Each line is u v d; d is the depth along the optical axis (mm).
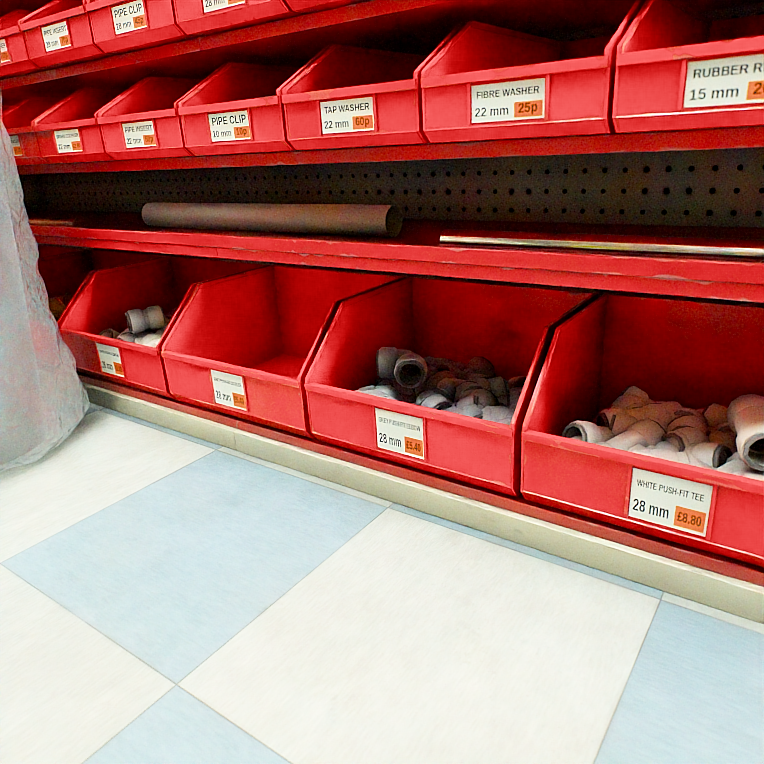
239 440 877
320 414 768
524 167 841
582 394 745
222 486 797
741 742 430
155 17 719
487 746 438
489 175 873
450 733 449
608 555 594
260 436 857
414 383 758
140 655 536
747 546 519
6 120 1019
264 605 585
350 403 732
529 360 849
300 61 880
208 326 980
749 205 707
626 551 582
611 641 521
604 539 600
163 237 854
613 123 468
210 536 695
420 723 458
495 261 581
